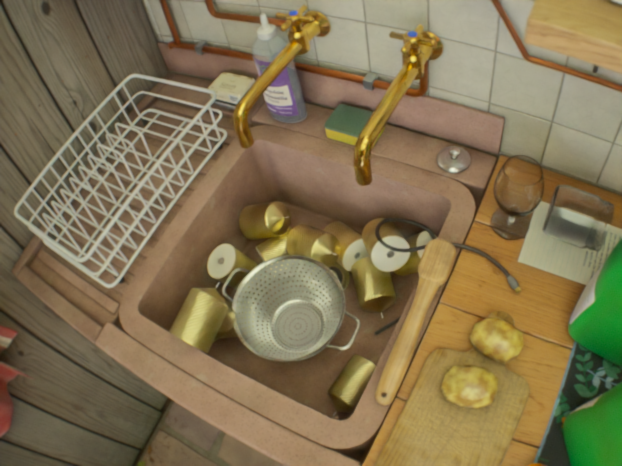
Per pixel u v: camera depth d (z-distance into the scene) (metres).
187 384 0.659
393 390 0.631
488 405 0.596
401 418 0.608
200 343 0.689
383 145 0.888
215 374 0.667
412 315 0.671
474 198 0.855
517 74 0.710
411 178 0.843
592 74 0.643
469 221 0.788
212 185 0.862
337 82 0.883
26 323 0.857
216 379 0.663
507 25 0.626
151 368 0.673
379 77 0.844
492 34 0.671
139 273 0.768
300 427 0.621
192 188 0.878
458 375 0.595
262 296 0.898
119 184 0.907
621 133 0.701
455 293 0.721
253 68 0.946
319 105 0.976
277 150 0.925
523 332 0.683
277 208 0.925
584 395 0.617
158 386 0.657
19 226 0.791
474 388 0.582
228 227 0.935
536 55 0.665
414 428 0.599
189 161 0.917
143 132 0.978
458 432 0.592
